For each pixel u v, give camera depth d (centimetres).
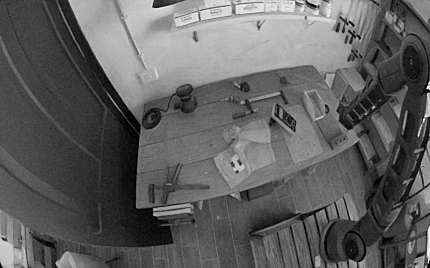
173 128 94.8
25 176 18.1
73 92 56.4
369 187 111.6
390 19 45.2
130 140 119.9
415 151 9.8
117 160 90.0
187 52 91.4
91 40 64.6
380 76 22.2
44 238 93.0
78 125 57.2
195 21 66.1
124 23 66.0
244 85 96.9
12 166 12.5
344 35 88.7
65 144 44.7
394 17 42.1
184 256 118.6
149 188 73.6
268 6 64.5
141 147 90.9
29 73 23.5
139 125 130.8
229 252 117.1
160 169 81.9
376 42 74.8
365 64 100.3
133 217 82.8
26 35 17.4
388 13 44.1
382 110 103.1
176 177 76.3
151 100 114.7
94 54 71.6
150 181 78.7
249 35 88.9
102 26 61.7
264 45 95.7
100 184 63.2
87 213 46.1
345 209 51.0
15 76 15.3
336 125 78.2
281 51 100.4
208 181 75.3
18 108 18.0
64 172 39.9
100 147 73.5
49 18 31.6
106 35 66.7
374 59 99.8
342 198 54.3
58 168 36.9
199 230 131.0
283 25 84.6
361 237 25.2
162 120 99.5
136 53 82.6
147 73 92.0
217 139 86.8
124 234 65.6
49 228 21.6
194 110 99.8
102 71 81.7
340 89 119.7
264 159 76.7
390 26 47.5
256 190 128.5
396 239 48.6
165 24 74.2
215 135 88.3
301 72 106.6
